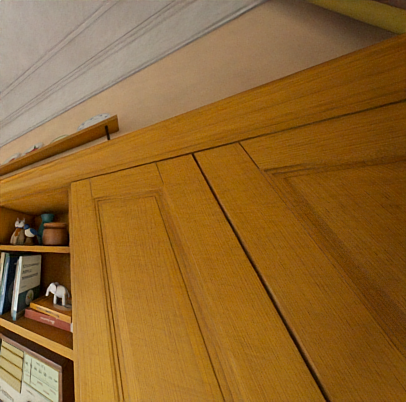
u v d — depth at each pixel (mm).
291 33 538
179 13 740
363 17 419
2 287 469
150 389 202
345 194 177
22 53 932
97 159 376
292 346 159
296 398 148
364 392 133
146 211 289
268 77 525
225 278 202
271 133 234
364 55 179
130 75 915
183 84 697
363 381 135
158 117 703
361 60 182
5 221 657
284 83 211
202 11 719
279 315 174
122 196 331
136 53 875
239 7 663
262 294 182
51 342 318
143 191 310
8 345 434
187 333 203
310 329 157
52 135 1142
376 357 136
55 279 653
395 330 138
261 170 224
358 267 160
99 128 786
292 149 214
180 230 249
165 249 252
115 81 956
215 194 243
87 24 797
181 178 277
